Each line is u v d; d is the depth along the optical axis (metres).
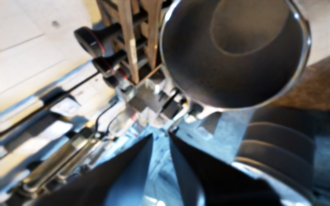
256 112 1.483
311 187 0.904
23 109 0.416
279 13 0.230
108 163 0.056
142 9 0.290
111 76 0.333
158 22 0.282
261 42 0.280
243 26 0.280
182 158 0.060
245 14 0.262
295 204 1.037
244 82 0.255
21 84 0.362
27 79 0.366
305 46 0.106
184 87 0.300
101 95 0.746
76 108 0.571
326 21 0.203
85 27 0.200
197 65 0.324
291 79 0.132
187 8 0.192
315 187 1.845
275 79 0.176
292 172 0.918
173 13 0.175
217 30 0.322
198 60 0.326
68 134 0.704
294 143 1.040
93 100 0.710
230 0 0.261
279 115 1.244
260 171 0.974
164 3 0.317
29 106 0.424
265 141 1.127
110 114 1.045
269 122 1.235
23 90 0.376
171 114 1.613
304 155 0.990
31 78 0.373
